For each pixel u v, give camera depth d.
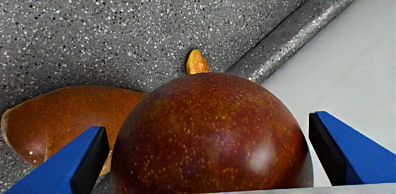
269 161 0.106
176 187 0.105
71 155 0.113
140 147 0.112
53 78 0.314
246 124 0.108
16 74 0.299
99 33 0.316
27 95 0.310
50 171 0.106
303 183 0.113
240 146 0.105
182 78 0.127
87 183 0.111
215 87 0.117
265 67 0.380
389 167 0.093
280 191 0.055
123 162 0.115
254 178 0.104
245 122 0.108
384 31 0.360
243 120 0.109
